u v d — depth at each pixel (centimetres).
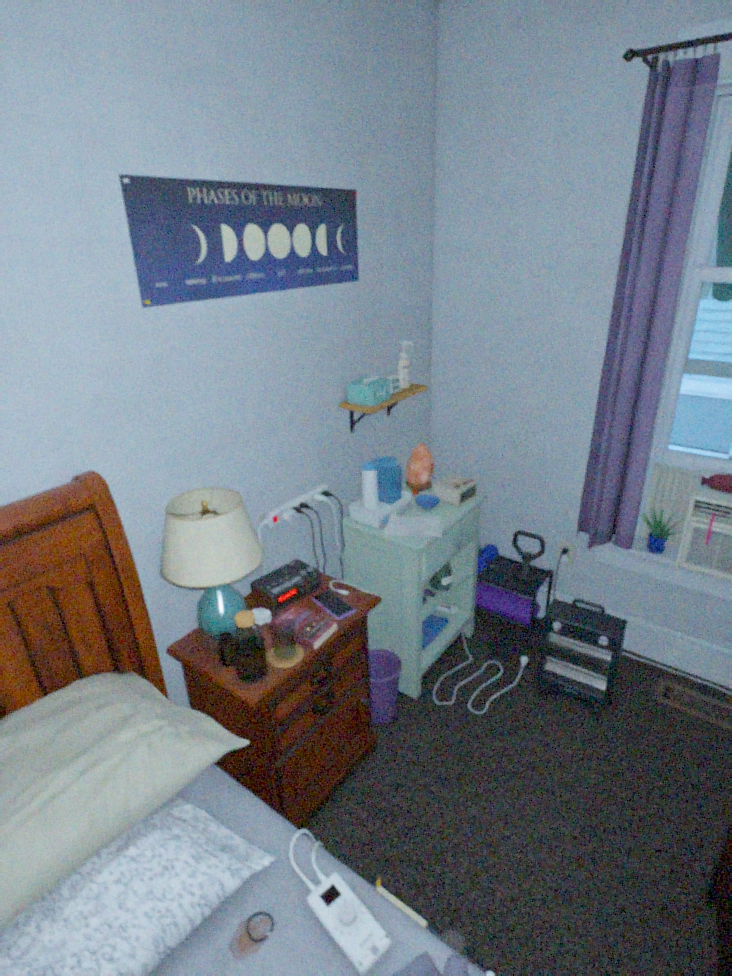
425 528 210.3
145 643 146.4
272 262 173.6
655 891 161.1
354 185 194.8
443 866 169.2
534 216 213.7
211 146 148.4
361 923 98.3
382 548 210.6
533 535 245.2
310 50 166.8
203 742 112.7
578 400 227.8
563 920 155.1
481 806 186.2
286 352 187.2
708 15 165.6
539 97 199.0
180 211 145.5
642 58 167.8
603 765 198.8
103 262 133.1
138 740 107.4
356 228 200.5
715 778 192.9
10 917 84.8
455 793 190.8
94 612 135.3
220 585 156.1
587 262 208.1
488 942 150.9
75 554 128.8
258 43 152.5
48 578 124.7
